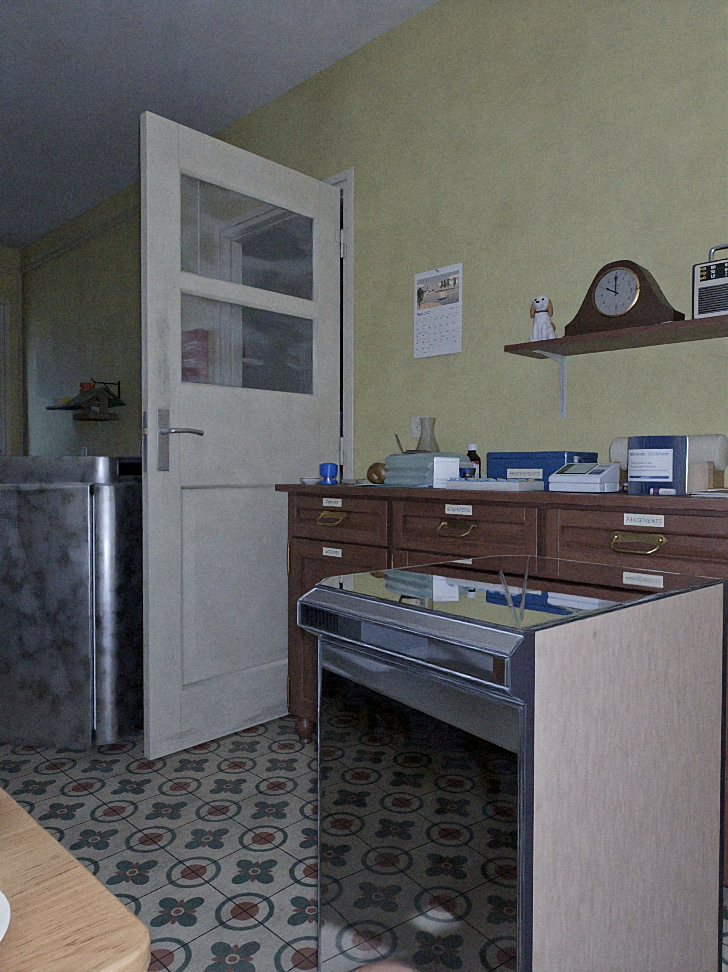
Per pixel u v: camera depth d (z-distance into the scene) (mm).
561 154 2054
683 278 1816
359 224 2648
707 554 1374
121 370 4029
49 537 2226
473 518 1765
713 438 1668
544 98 2090
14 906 500
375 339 2599
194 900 1482
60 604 2224
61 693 2231
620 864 883
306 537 2253
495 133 2214
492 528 1728
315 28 2517
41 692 2246
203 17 2457
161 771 2106
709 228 1769
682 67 1809
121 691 2244
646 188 1879
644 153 1882
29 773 2090
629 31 1905
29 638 2249
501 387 2213
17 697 2263
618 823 877
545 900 775
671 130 1831
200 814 1847
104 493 2192
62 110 3104
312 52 2663
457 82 2315
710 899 1064
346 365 2710
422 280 2431
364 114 2620
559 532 1596
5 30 2533
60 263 4613
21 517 2245
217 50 2652
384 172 2553
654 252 1867
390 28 2516
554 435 2085
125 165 3672
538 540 1643
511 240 2179
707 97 1767
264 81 2865
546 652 767
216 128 3266
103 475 2213
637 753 906
